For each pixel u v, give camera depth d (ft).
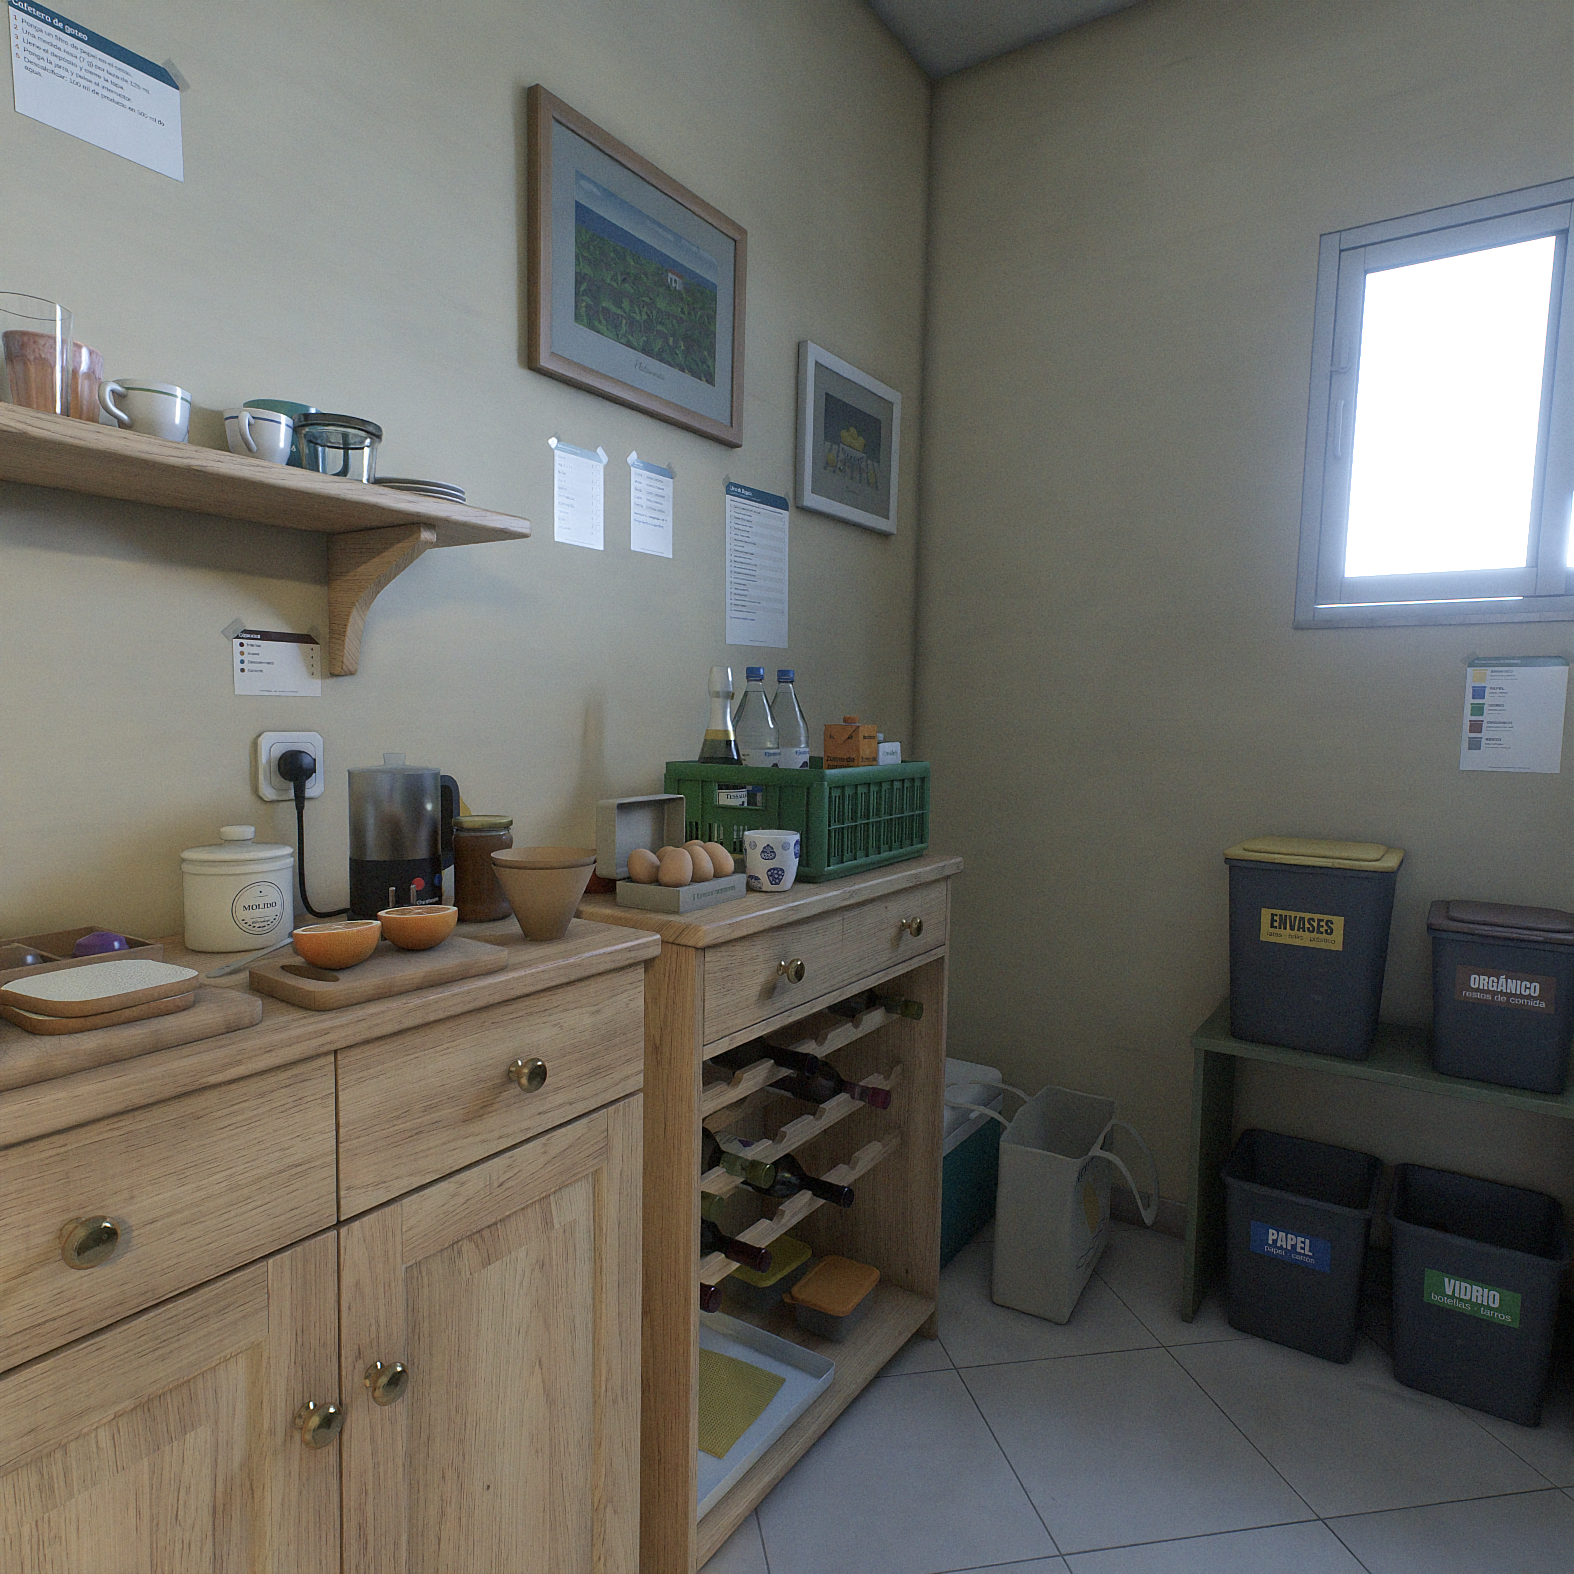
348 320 4.124
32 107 3.226
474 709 4.752
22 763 3.299
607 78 5.208
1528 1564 4.730
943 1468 5.207
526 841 5.065
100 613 3.454
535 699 5.056
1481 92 6.163
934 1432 5.462
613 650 5.490
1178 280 7.142
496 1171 3.323
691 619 6.017
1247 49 6.829
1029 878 8.006
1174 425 7.211
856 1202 6.489
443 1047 3.115
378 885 3.786
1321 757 6.828
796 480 6.827
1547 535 6.128
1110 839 7.636
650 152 5.496
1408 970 6.630
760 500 6.510
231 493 3.321
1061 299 7.596
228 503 3.490
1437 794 6.483
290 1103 2.717
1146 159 7.214
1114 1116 7.751
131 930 3.595
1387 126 6.427
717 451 6.121
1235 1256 6.374
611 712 5.507
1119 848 7.603
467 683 4.710
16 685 3.273
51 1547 2.328
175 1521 2.551
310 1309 2.807
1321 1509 5.008
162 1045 2.474
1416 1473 5.264
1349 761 6.739
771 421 6.558
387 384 4.283
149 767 3.609
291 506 3.517
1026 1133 7.114
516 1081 3.368
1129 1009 7.637
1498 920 5.592
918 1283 6.275
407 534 3.814
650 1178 4.259
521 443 4.887
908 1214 6.284
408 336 4.352
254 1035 2.596
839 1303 5.801
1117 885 7.628
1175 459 7.221
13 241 3.204
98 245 3.391
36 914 3.357
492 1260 3.342
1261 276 6.857
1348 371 6.638
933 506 8.263
